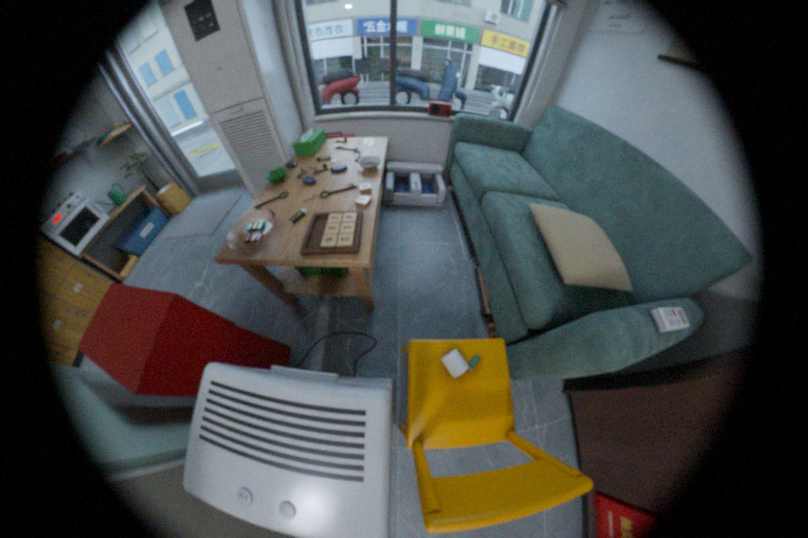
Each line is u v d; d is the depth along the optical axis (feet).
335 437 0.525
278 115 2.568
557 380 2.044
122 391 0.582
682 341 0.915
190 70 1.403
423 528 1.106
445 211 4.007
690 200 0.757
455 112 3.475
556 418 1.746
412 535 1.056
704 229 0.647
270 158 3.201
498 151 3.229
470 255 3.294
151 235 3.325
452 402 1.285
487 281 2.399
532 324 1.410
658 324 0.633
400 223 3.723
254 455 0.441
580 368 0.841
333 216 1.567
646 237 1.254
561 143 2.403
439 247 3.391
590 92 1.793
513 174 2.640
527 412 1.843
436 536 1.040
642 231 1.299
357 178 2.060
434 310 2.693
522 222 1.923
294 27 1.799
